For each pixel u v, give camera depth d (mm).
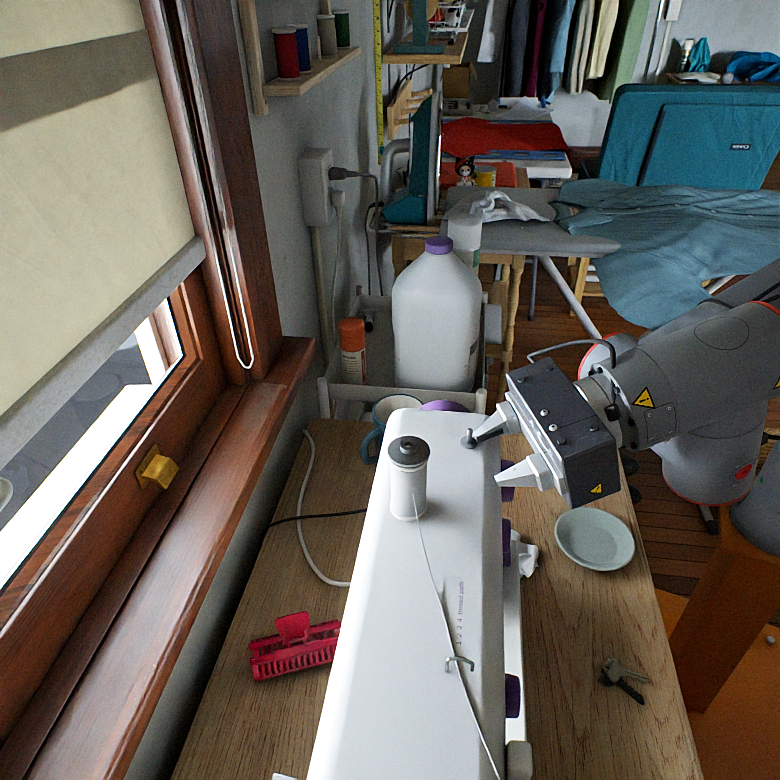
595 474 424
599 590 709
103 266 469
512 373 490
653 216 1295
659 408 427
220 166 612
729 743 1235
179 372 669
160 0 502
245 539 808
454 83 3179
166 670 473
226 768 559
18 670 432
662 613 1482
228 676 631
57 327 421
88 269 451
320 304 1109
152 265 541
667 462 540
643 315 1231
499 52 3937
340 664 351
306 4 909
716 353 428
